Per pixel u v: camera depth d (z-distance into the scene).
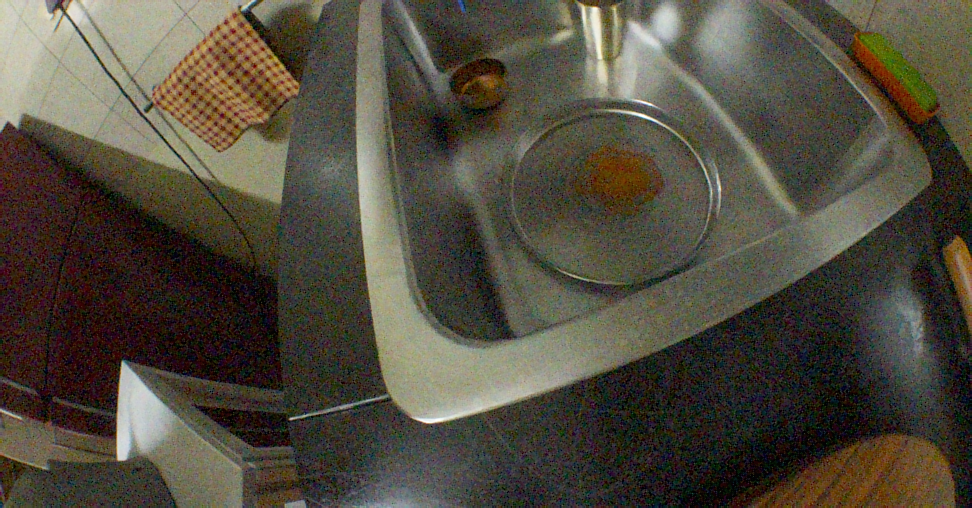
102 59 0.254
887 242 0.119
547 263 0.344
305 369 0.182
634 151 0.391
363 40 0.314
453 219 0.327
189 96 0.391
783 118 0.273
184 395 0.361
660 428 0.129
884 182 0.128
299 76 0.542
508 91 0.484
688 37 0.369
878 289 0.114
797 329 0.125
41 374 0.185
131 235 0.537
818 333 0.121
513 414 0.147
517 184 0.412
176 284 0.664
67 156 0.325
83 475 0.103
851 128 0.185
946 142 0.111
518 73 0.494
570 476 0.131
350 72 0.293
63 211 0.317
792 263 0.135
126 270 0.503
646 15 0.435
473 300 0.286
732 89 0.337
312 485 0.153
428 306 0.186
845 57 0.166
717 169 0.336
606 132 0.410
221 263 0.863
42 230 0.249
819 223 0.137
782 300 0.132
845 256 0.127
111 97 0.328
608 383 0.143
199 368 0.655
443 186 0.338
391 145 0.234
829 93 0.194
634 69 0.446
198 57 0.349
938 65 0.089
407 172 0.244
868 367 0.103
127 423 0.235
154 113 0.428
